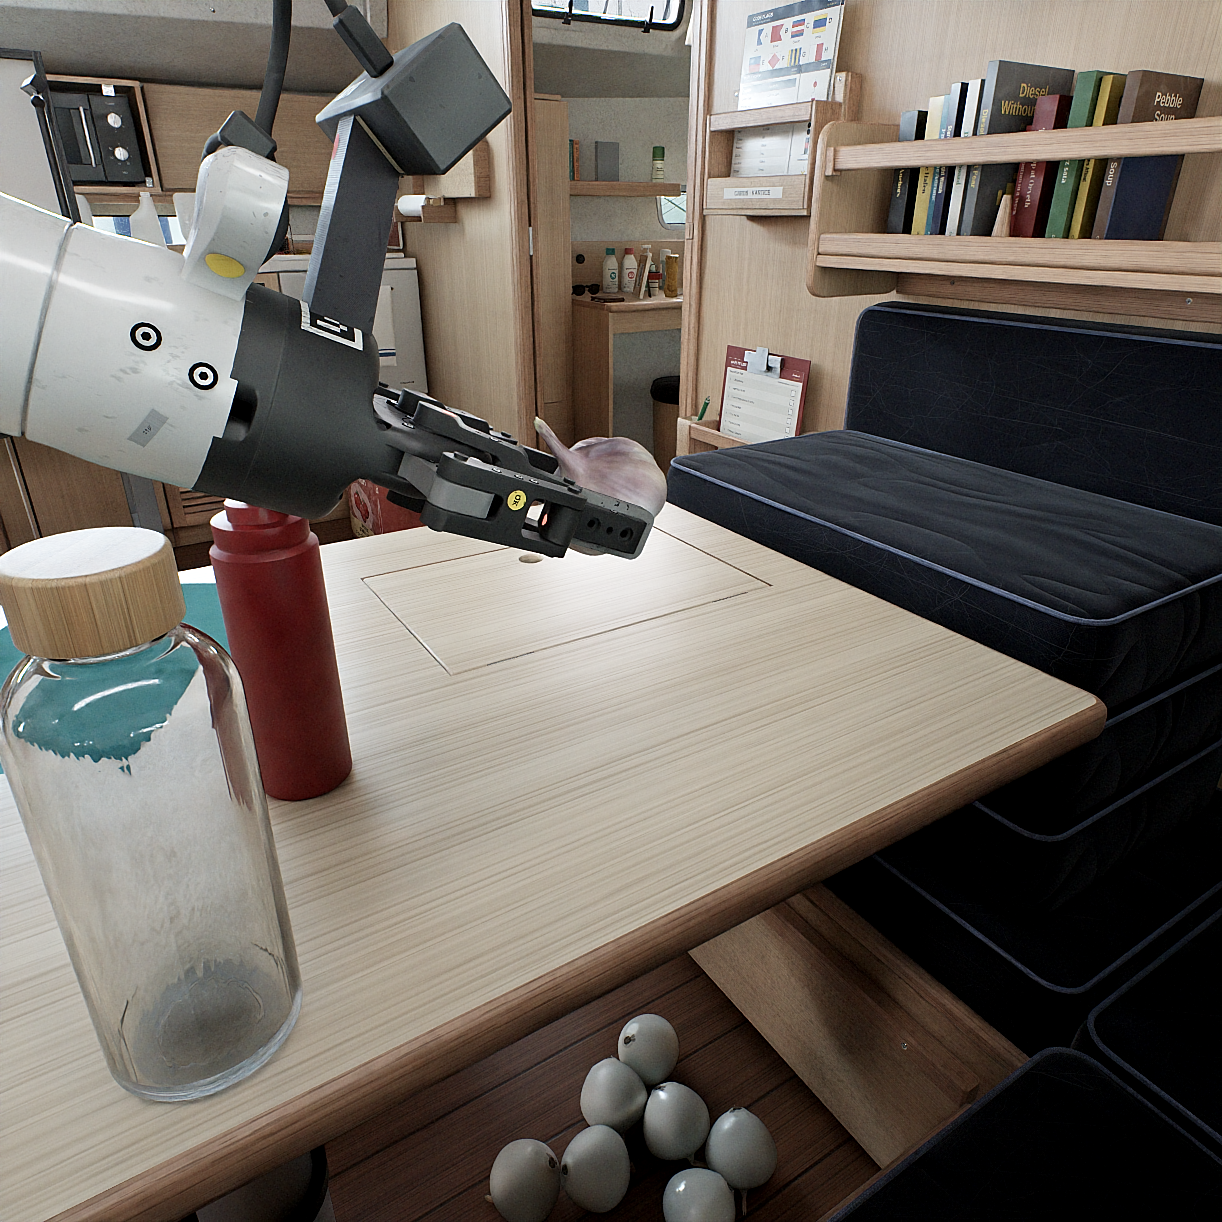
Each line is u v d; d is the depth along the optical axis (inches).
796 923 38.83
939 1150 24.54
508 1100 43.93
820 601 30.05
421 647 26.77
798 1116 43.22
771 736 22.30
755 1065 45.77
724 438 64.10
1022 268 38.52
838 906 37.19
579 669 25.53
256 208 9.58
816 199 47.33
